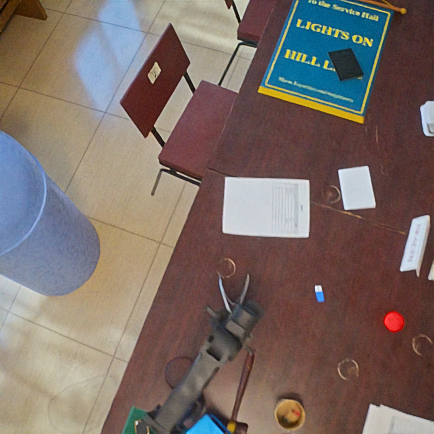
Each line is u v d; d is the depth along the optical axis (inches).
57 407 86.52
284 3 78.17
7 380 88.53
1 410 86.69
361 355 59.08
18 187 61.78
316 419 56.83
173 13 115.79
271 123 70.58
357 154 68.27
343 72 72.39
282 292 62.28
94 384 87.67
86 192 100.78
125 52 112.49
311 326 60.63
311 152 68.71
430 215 64.70
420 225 62.37
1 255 66.06
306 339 60.12
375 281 62.10
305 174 67.62
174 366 58.90
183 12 115.74
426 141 68.47
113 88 109.18
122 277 94.31
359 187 66.06
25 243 67.96
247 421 57.18
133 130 105.17
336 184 66.89
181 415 41.09
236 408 56.68
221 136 70.26
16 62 113.45
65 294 93.47
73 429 85.09
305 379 58.49
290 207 66.03
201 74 109.21
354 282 62.21
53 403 86.79
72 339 90.66
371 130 69.46
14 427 85.56
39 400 87.06
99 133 105.38
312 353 59.50
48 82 110.83
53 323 91.86
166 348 60.61
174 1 117.11
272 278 62.96
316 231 64.78
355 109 70.71
